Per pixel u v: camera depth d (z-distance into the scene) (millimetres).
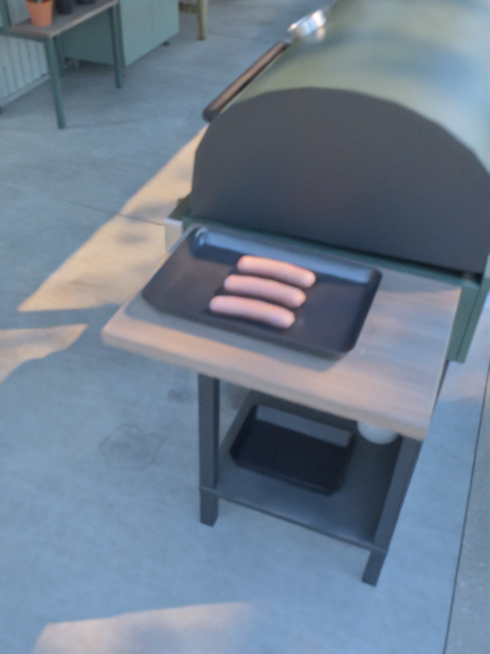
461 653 1470
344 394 817
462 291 999
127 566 1600
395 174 925
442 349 885
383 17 1135
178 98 3729
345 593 1566
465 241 947
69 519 1692
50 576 1575
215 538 1664
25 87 3714
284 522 1704
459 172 890
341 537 1501
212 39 4498
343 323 914
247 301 904
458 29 1132
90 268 2501
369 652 1465
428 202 932
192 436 1908
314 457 1660
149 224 2742
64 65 3995
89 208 2822
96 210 2812
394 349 882
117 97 3714
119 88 3803
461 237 946
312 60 998
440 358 872
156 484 1780
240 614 1520
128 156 3188
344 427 1741
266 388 842
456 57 1039
